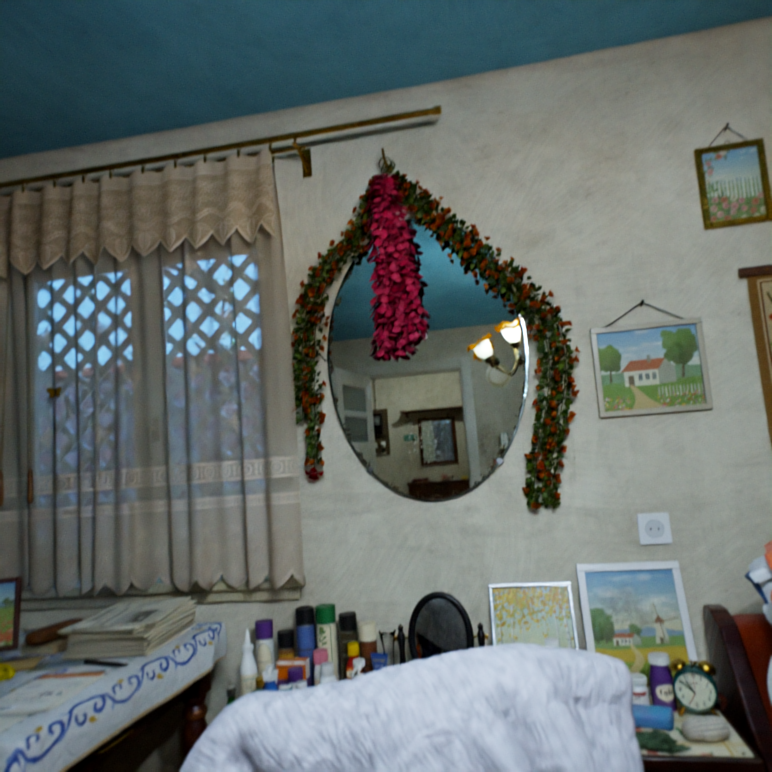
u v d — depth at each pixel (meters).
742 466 1.753
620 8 1.737
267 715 0.918
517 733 0.883
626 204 1.885
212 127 2.161
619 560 1.790
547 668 0.933
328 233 2.061
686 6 1.752
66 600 2.096
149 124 2.127
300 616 1.864
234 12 1.640
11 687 1.417
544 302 1.850
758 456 1.748
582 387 1.857
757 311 1.777
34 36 1.681
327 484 1.978
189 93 1.971
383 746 0.860
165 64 1.826
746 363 1.778
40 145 2.214
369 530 1.937
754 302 1.781
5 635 1.743
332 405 2.000
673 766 1.331
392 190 1.925
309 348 1.968
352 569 1.935
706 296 1.816
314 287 1.986
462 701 0.890
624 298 1.859
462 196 1.986
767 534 1.725
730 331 1.794
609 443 1.827
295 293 2.063
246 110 2.084
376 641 1.830
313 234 2.071
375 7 1.658
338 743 0.879
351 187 2.062
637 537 1.787
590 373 1.856
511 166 1.965
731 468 1.758
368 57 1.858
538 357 1.855
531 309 1.909
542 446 1.825
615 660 1.011
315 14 1.668
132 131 2.163
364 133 2.072
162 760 1.992
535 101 1.971
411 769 0.850
